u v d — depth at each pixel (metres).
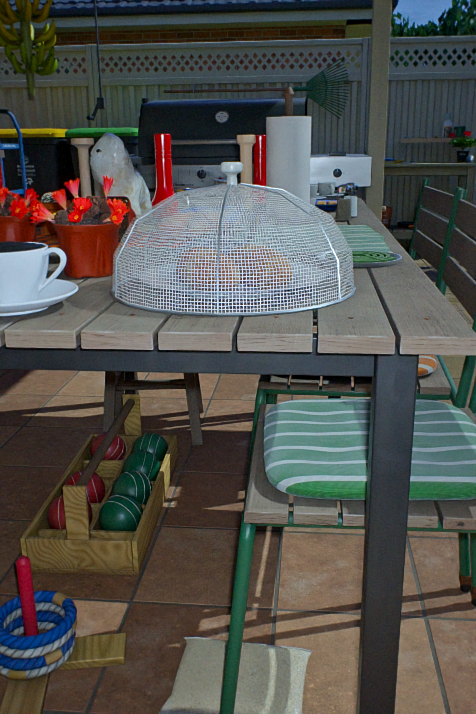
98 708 1.199
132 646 1.346
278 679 1.211
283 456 1.033
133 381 2.458
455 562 1.603
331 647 1.338
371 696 0.888
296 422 1.155
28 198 1.177
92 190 5.629
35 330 0.732
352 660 1.304
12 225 1.128
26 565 1.242
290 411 1.204
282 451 1.050
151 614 1.437
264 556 1.635
